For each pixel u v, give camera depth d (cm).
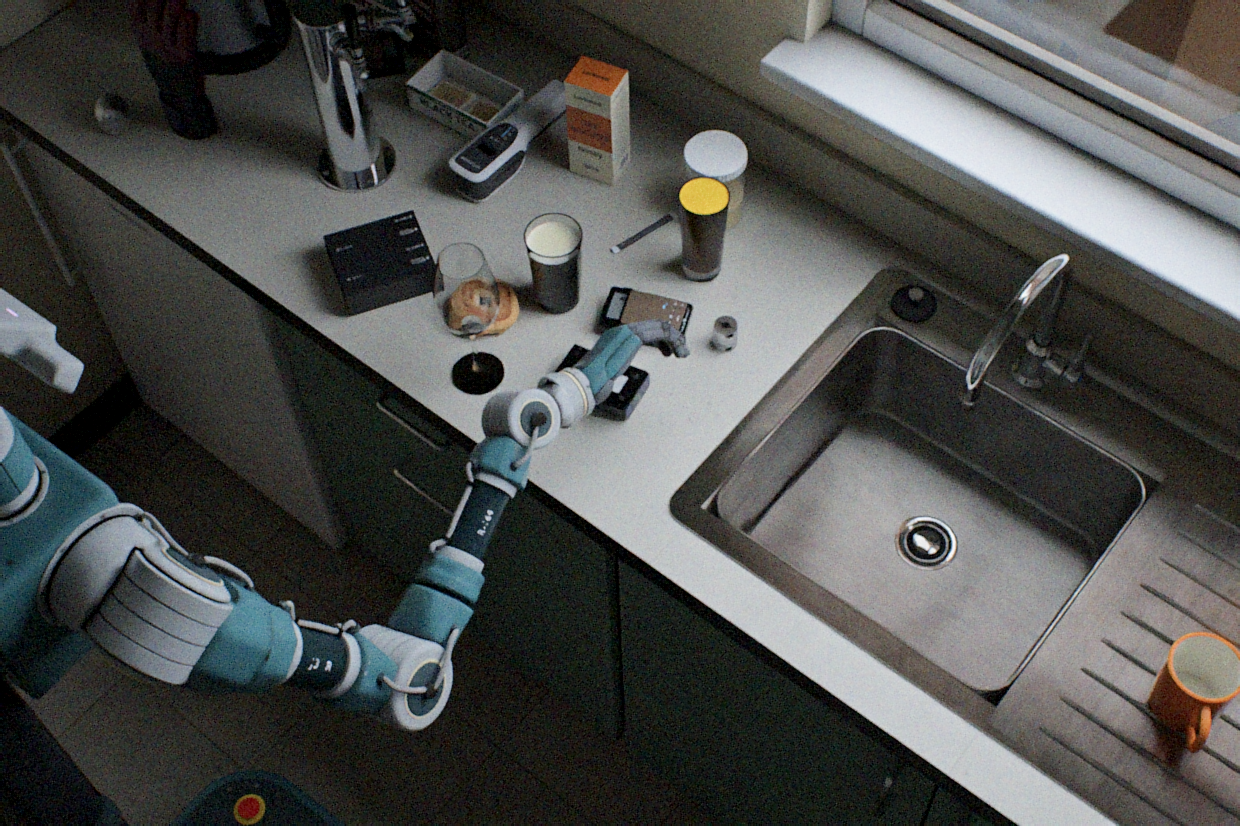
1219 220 185.7
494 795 266.8
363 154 219.8
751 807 236.1
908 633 199.9
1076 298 199.7
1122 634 181.6
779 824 232.9
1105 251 184.6
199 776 269.6
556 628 239.9
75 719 275.9
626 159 223.5
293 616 151.9
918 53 199.6
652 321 188.8
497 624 258.3
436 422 202.7
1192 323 191.8
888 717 176.7
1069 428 197.8
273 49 237.0
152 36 215.4
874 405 219.1
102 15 244.7
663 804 265.4
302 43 203.9
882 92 198.7
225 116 231.8
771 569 187.2
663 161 225.2
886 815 203.2
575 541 210.5
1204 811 169.6
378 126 230.1
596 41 230.6
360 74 197.9
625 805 265.4
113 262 259.4
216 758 271.4
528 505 213.0
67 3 246.8
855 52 202.8
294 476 274.0
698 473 195.0
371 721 274.7
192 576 136.9
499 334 207.4
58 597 137.4
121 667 135.3
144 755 271.9
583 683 249.3
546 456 197.1
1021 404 200.2
